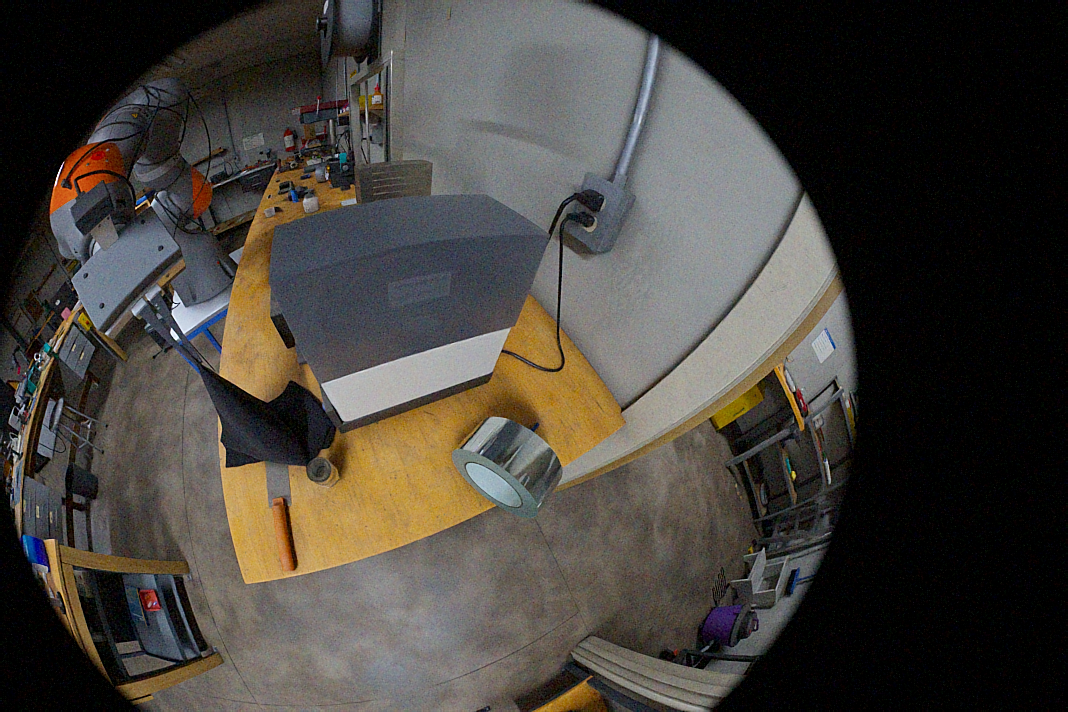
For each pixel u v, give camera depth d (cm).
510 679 65.7
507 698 58.5
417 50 30.4
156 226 13.4
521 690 60.8
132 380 137.9
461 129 44.4
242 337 44.9
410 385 32.1
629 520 106.8
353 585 92.4
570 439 36.8
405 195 33.5
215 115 116.6
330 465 28.5
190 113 88.5
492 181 47.3
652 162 15.7
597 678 49.0
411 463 34.4
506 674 67.7
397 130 25.5
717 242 13.8
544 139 28.6
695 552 88.1
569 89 16.5
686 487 113.4
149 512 90.6
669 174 14.7
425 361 29.0
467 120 40.5
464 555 102.1
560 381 42.3
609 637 71.4
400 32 25.7
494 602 89.9
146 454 109.2
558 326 42.3
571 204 33.1
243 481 31.1
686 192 14.1
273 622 76.3
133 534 79.1
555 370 42.8
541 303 52.5
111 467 97.0
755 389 89.4
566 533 106.1
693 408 24.5
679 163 12.2
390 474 33.5
